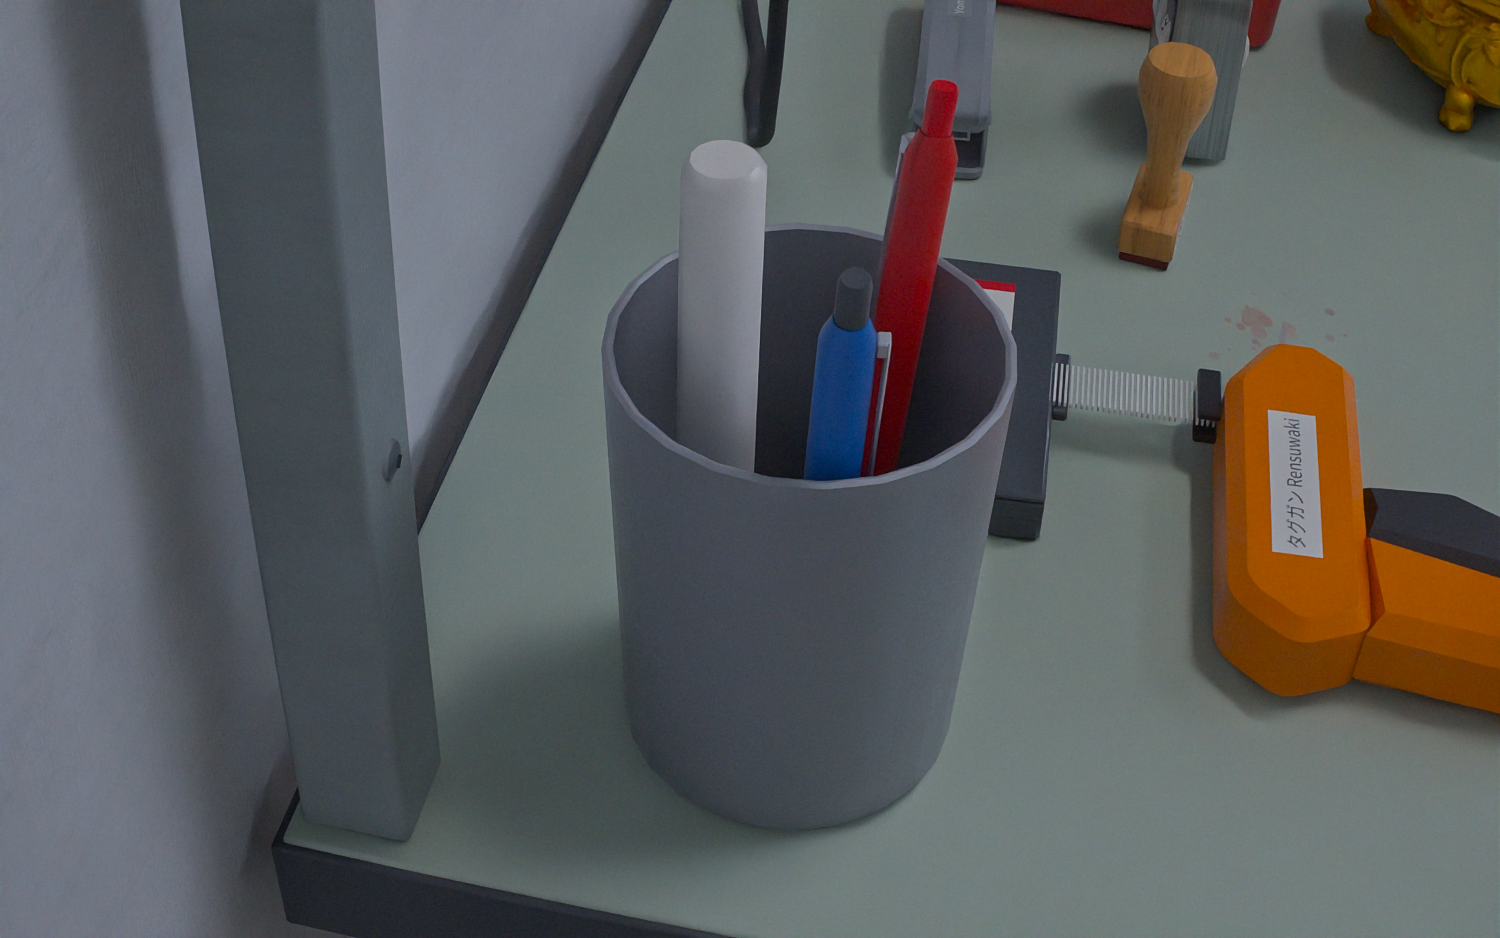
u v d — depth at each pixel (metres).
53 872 0.400
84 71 0.361
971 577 0.475
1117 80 0.734
